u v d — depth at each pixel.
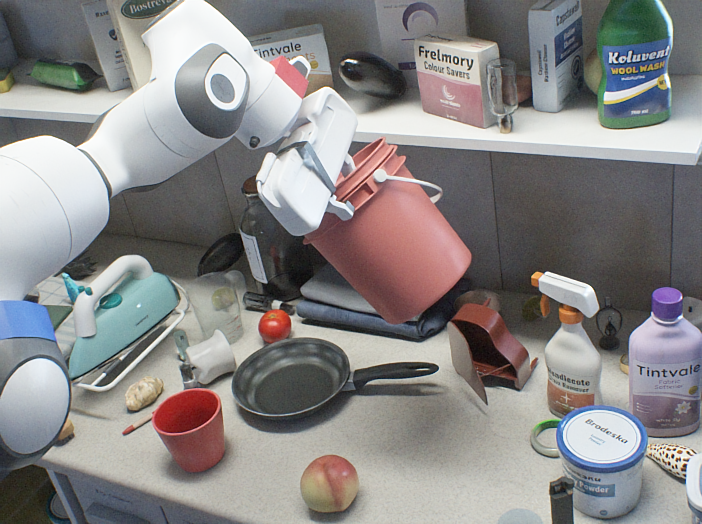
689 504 1.092
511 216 1.575
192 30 0.929
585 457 1.154
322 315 1.645
